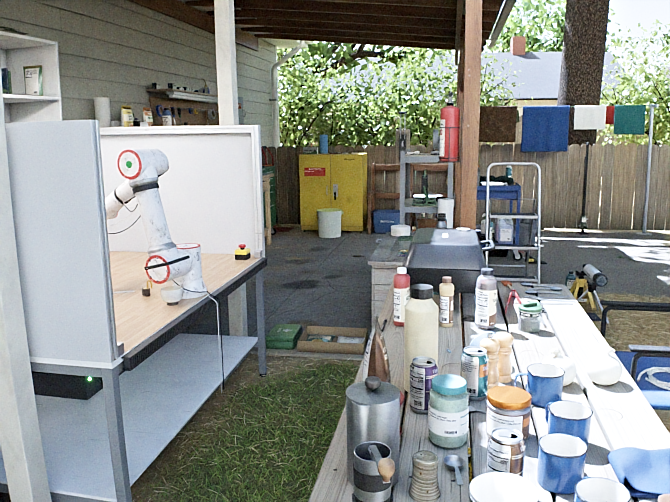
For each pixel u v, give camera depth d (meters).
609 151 7.885
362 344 3.717
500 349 1.534
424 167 8.246
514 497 0.967
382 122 9.790
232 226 3.336
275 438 2.731
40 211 1.727
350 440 1.090
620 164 7.886
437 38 7.486
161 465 2.496
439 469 1.151
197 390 2.720
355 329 4.018
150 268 2.337
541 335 1.895
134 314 2.259
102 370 1.807
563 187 8.085
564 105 8.256
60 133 1.671
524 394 1.256
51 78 3.649
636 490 1.036
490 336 1.491
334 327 4.039
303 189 8.227
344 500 1.057
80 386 2.614
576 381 1.542
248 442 2.700
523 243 7.092
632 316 4.419
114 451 1.855
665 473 1.075
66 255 1.738
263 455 2.586
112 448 1.854
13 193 1.733
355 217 8.156
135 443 2.251
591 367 1.508
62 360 1.815
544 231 8.181
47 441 2.252
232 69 3.413
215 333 4.170
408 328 1.460
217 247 3.375
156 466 2.488
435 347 1.465
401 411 1.394
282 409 2.962
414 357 1.460
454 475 1.130
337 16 6.556
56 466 2.076
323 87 11.107
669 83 10.081
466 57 3.233
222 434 2.778
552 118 7.662
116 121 4.811
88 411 2.514
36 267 1.764
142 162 2.275
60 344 1.799
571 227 8.158
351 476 1.102
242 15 6.756
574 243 7.309
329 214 7.809
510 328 1.967
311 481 2.364
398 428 1.093
